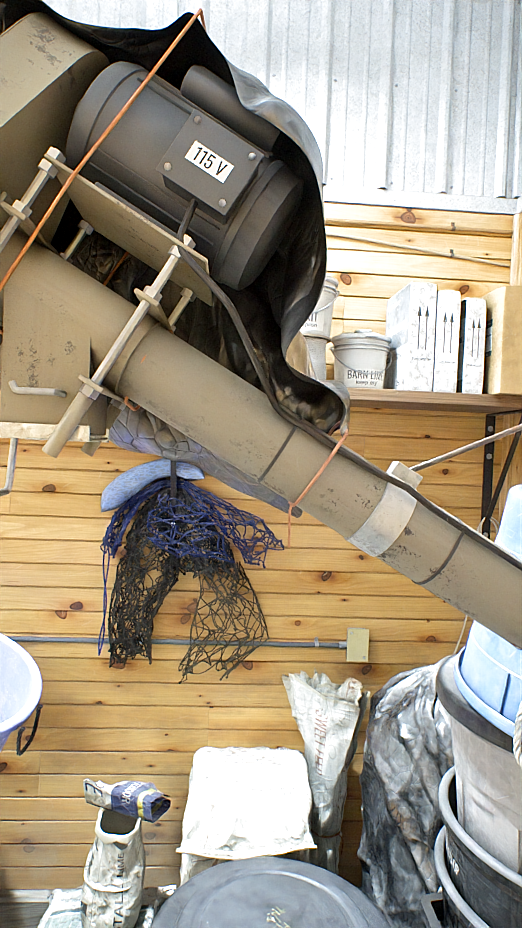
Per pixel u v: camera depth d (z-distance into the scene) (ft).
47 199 2.659
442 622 7.361
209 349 3.141
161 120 2.241
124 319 2.356
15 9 2.317
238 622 7.197
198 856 5.638
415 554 2.425
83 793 7.114
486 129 7.272
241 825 5.595
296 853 5.703
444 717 5.686
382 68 7.158
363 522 2.415
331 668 7.281
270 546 7.221
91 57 2.337
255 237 2.290
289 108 2.174
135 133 2.236
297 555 7.229
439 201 7.234
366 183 7.192
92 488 7.055
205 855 5.411
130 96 2.237
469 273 7.302
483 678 3.625
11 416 2.321
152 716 7.152
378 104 7.184
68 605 7.063
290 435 2.384
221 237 2.317
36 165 2.427
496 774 3.567
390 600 7.314
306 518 7.227
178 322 3.420
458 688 3.833
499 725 3.390
